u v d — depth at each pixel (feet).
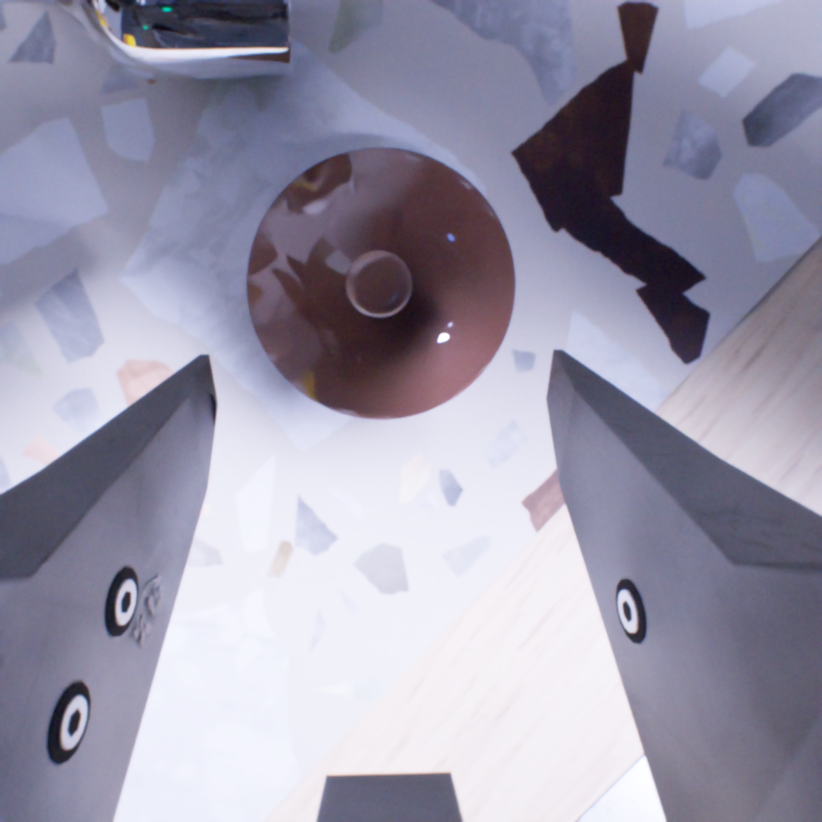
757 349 0.544
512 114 0.519
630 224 0.529
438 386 0.515
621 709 0.582
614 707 0.582
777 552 0.250
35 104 0.517
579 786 0.591
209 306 0.536
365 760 0.587
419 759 0.587
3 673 0.230
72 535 0.264
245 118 0.519
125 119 0.518
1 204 0.526
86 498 0.281
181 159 0.522
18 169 0.523
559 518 0.561
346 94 0.517
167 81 0.515
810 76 0.516
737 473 0.294
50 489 0.286
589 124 0.520
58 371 0.542
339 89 0.516
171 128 0.519
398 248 0.485
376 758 0.587
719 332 0.540
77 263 0.532
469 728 0.584
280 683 0.575
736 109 0.519
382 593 0.566
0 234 0.529
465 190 0.501
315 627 0.569
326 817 0.172
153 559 0.335
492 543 0.561
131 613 0.313
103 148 0.521
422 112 0.518
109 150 0.521
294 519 0.558
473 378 0.520
